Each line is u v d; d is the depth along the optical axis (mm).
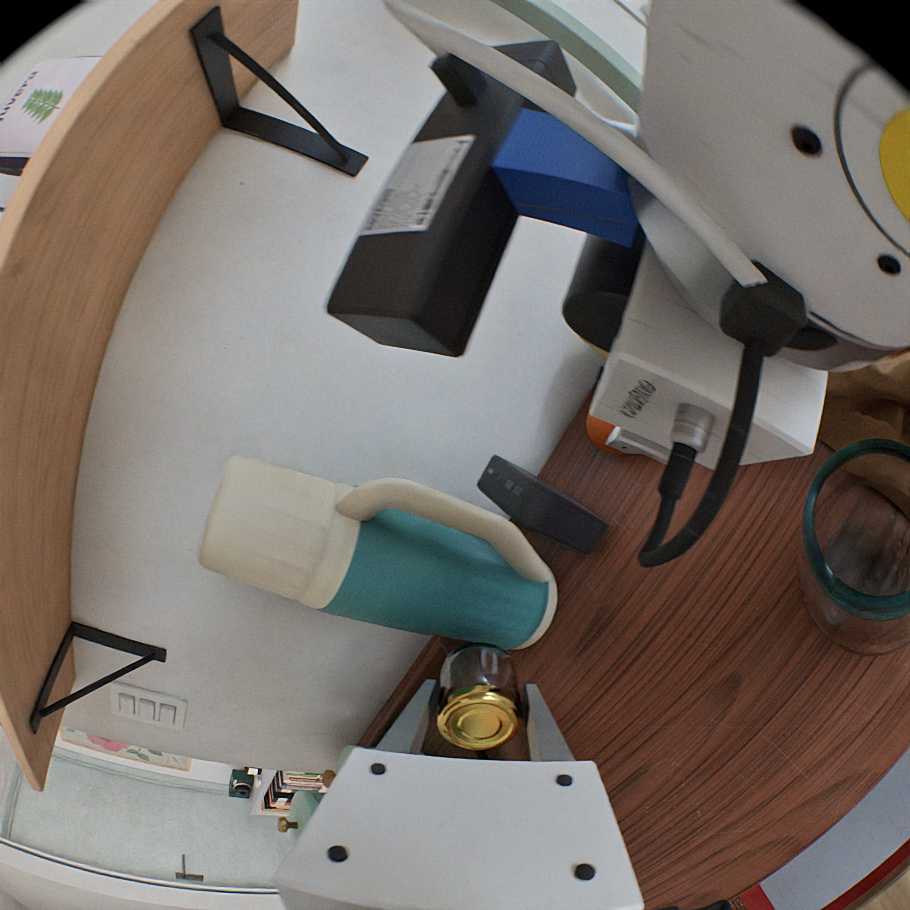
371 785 124
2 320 89
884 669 122
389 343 101
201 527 354
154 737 478
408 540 273
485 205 71
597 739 277
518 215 82
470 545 309
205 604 399
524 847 94
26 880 724
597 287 95
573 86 65
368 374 335
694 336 76
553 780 126
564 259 322
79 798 1222
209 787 1764
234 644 440
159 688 435
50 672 274
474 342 348
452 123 65
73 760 1342
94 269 150
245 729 525
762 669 191
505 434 412
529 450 431
